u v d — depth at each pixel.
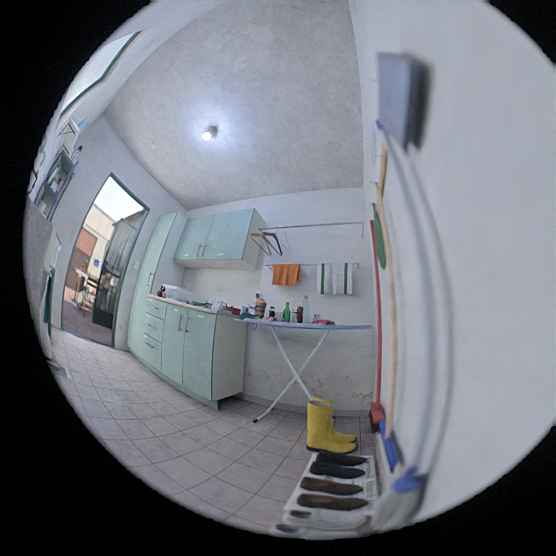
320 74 1.024
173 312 1.290
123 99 0.676
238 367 1.355
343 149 1.714
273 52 0.825
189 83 0.907
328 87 1.130
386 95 0.367
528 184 0.091
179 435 0.390
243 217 1.907
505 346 0.114
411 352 0.470
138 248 1.700
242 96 1.162
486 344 0.153
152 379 0.905
